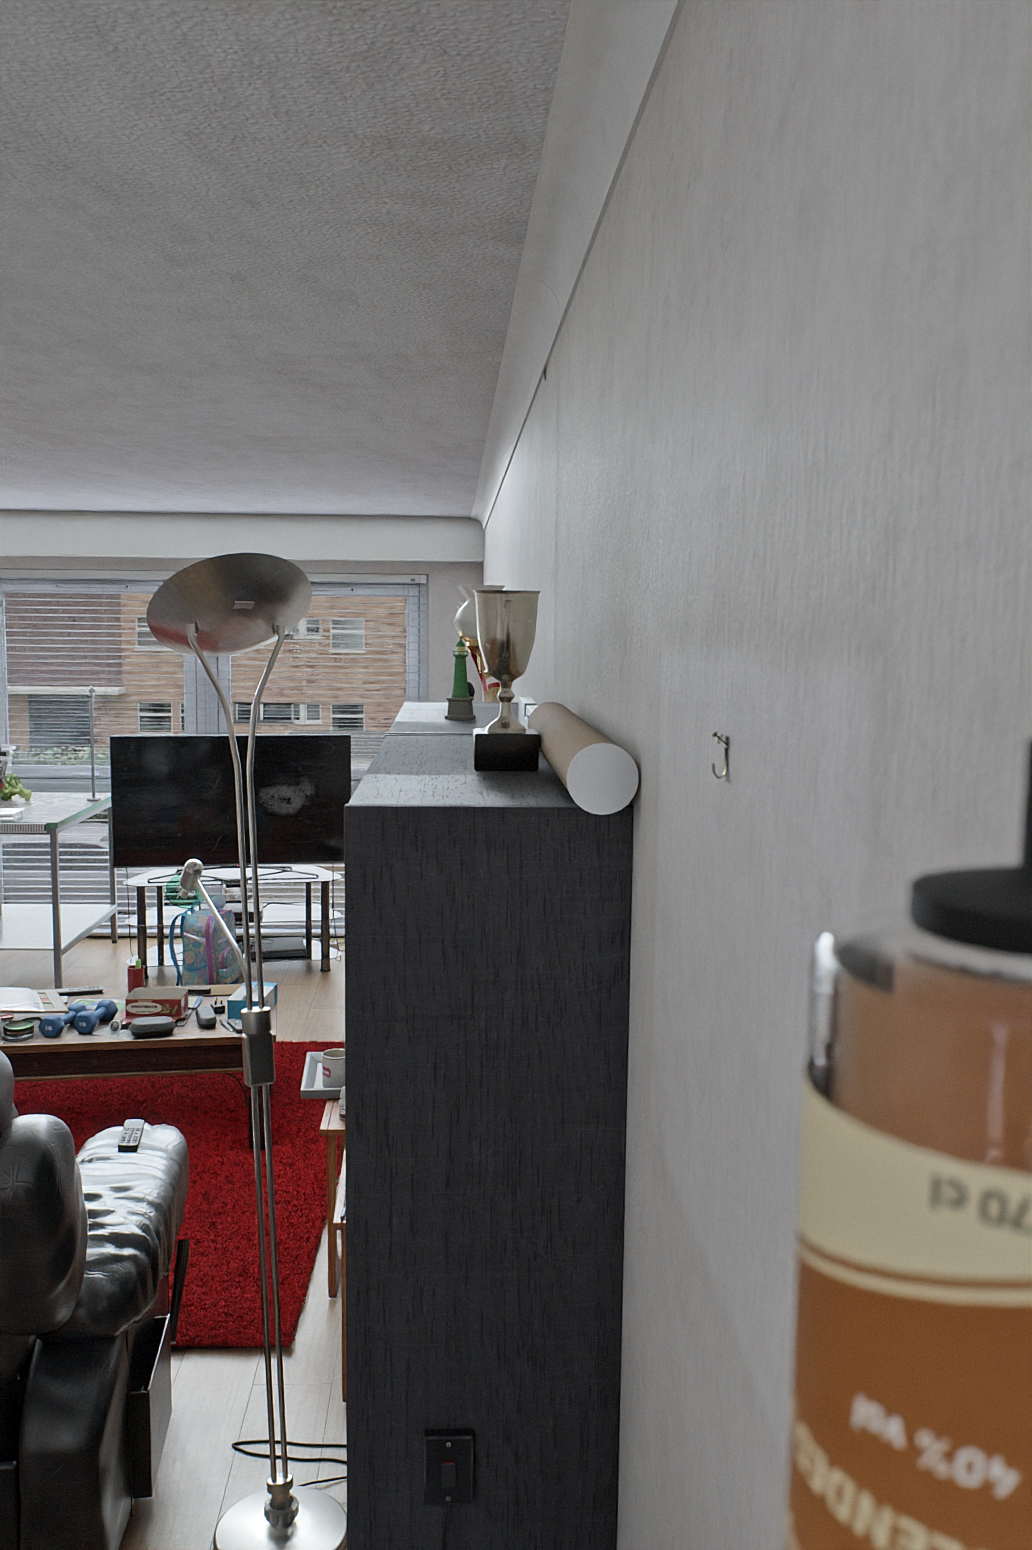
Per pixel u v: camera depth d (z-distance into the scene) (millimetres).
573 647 1920
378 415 3603
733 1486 818
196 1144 4568
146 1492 2628
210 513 7095
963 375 460
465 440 4087
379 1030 1291
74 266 2098
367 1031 1290
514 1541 1362
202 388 3209
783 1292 699
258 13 1211
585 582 1754
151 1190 2753
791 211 696
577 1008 1297
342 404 3425
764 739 749
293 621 2722
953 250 470
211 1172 4337
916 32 509
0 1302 2185
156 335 2608
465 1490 1336
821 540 636
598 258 1620
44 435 4086
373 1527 1353
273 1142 4631
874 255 558
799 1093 670
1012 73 421
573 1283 1332
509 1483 1354
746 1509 782
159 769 6782
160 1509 2744
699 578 948
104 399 3390
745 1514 785
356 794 1354
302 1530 2638
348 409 3506
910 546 512
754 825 772
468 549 7180
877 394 553
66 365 2933
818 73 646
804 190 671
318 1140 4611
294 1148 4535
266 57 1306
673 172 1071
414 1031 1292
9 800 7051
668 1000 1071
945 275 478
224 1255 3799
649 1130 1168
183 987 4946
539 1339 1337
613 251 1469
